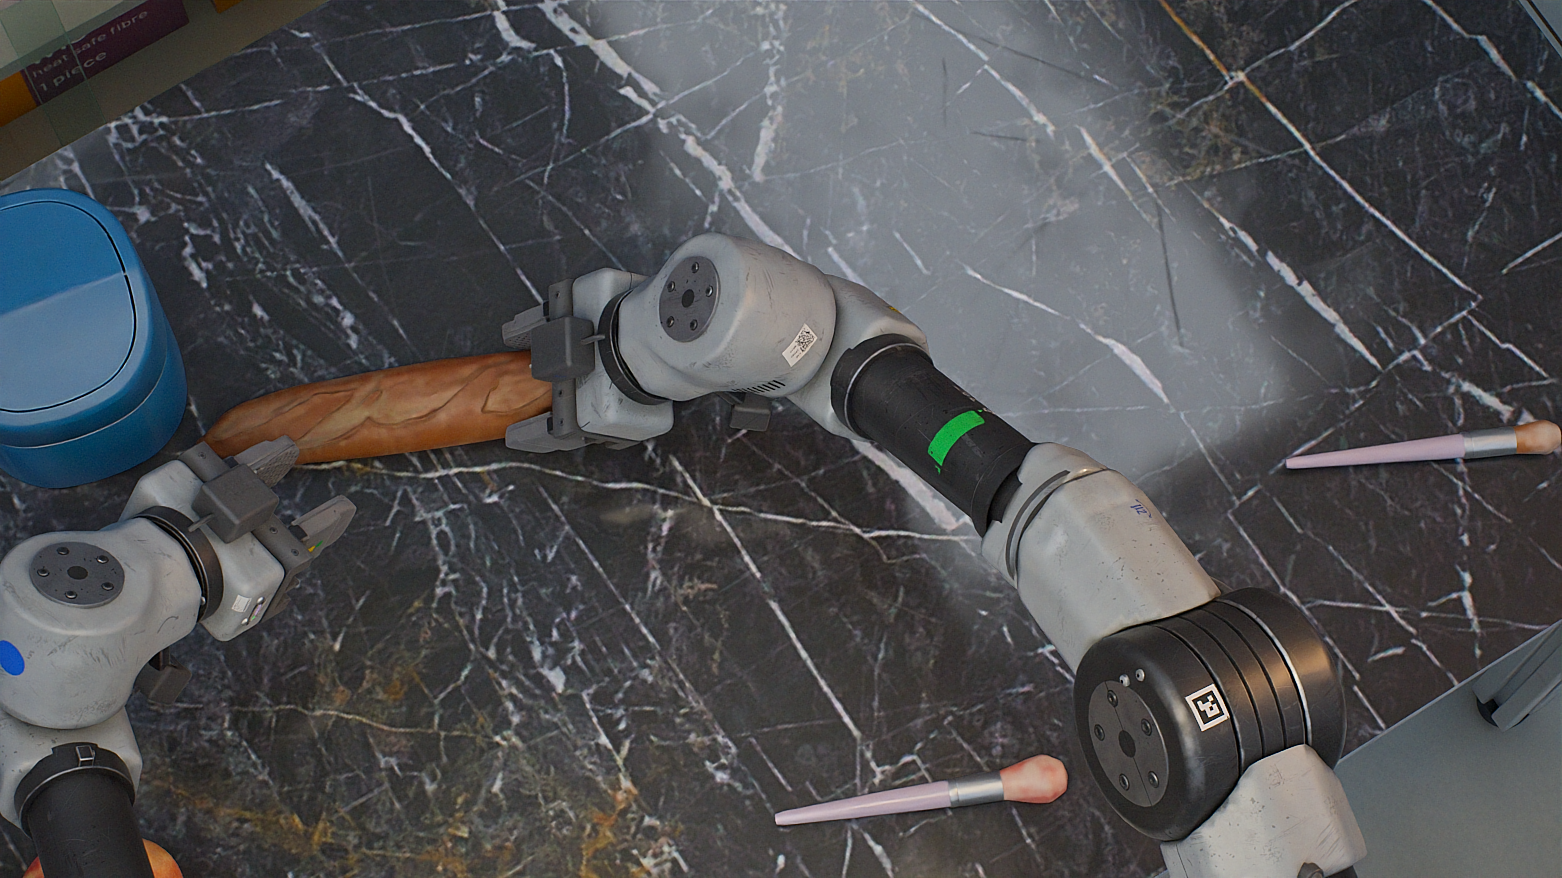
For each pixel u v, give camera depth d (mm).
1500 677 2868
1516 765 2954
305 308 2206
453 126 2244
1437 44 2278
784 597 2160
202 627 2146
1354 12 2283
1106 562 1843
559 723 2134
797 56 2265
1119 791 1834
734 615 2156
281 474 2076
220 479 1980
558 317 2114
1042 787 2103
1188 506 2184
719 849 2114
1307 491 2189
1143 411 2201
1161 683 1777
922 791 2109
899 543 2172
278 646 2143
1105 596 1838
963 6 2278
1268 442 2197
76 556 1917
